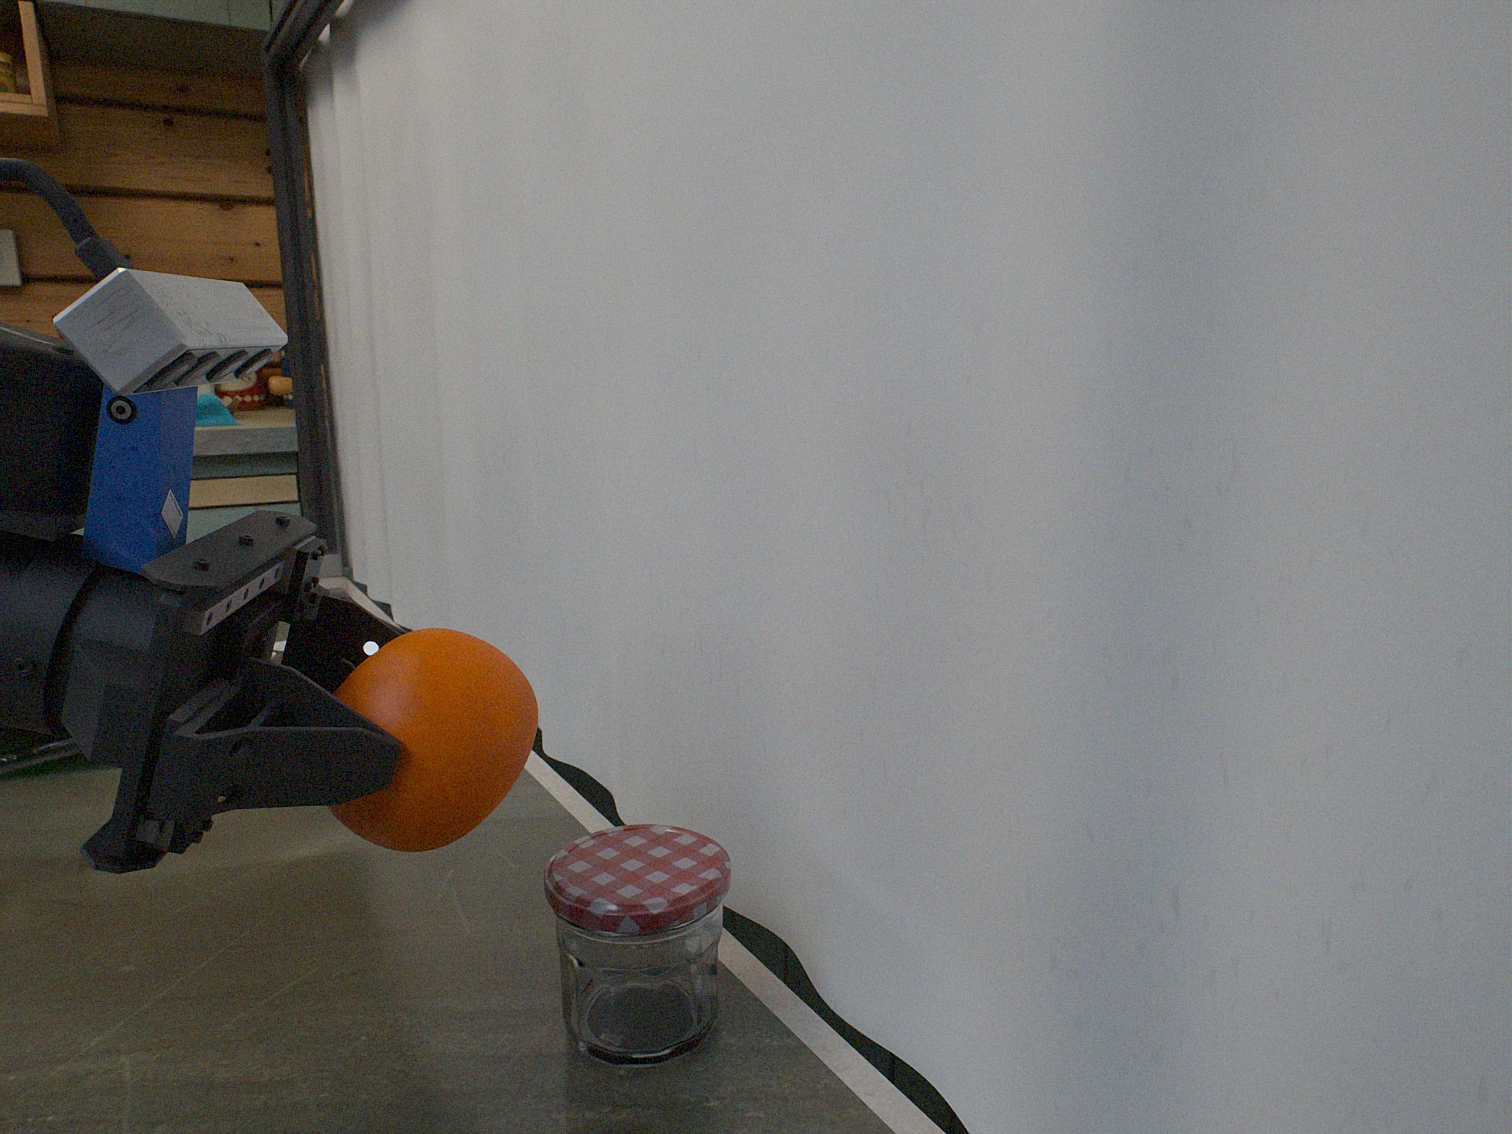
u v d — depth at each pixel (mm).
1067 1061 319
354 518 1222
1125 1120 311
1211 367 258
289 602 366
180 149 1757
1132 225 265
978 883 351
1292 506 245
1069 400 287
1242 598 261
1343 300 228
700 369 474
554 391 643
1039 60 293
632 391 539
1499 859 209
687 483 497
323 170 1153
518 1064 401
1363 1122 240
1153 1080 303
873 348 369
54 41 1575
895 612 377
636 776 584
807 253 397
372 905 516
